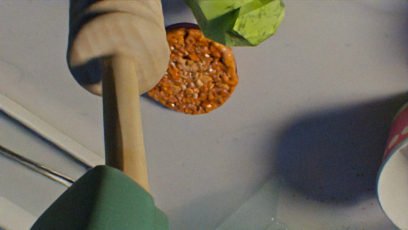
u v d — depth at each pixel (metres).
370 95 0.391
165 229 0.081
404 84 0.383
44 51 0.414
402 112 0.377
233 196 0.453
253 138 0.423
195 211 0.467
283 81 0.396
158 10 0.142
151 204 0.082
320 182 0.433
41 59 0.418
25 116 0.428
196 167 0.444
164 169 0.450
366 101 0.393
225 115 0.417
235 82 0.391
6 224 0.485
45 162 0.461
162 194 0.463
